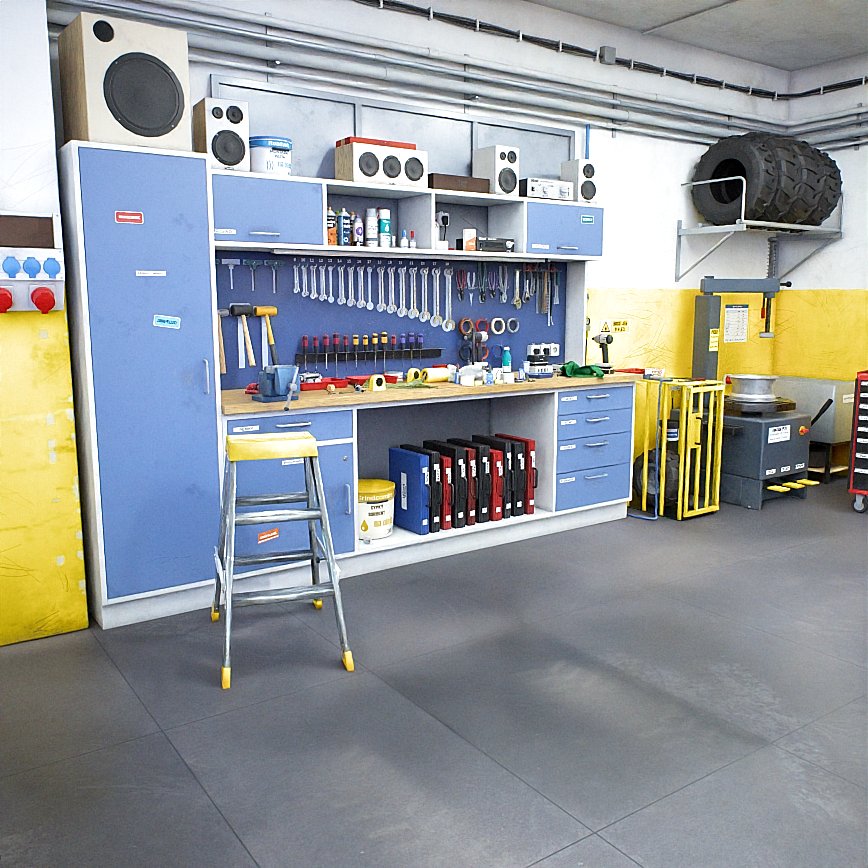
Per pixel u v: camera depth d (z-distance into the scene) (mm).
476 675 3100
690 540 4833
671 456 5472
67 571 3460
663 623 3596
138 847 2128
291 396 3820
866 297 6320
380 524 4353
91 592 3657
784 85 6640
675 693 2957
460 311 5056
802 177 5835
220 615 3690
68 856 2093
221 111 3793
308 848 2123
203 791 2370
